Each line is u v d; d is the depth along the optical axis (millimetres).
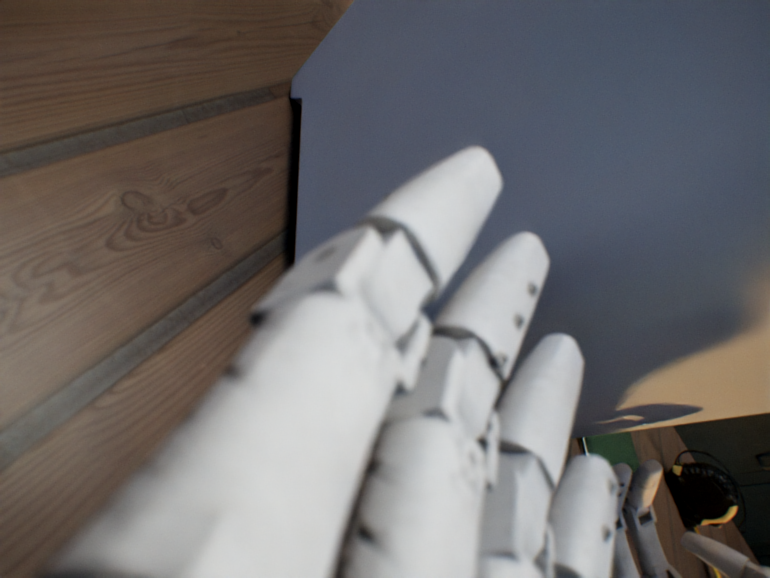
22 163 165
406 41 209
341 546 201
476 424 59
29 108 175
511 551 54
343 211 204
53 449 140
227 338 200
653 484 233
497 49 160
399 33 216
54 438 141
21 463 133
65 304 158
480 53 166
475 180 67
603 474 82
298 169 281
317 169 237
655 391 181
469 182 65
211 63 260
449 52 181
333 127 238
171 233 199
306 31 354
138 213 191
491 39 164
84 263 168
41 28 191
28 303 150
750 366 153
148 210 195
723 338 127
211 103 248
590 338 125
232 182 237
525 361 84
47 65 187
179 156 218
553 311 123
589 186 116
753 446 1135
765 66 94
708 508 559
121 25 223
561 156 126
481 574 53
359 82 232
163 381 172
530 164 133
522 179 133
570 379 81
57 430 143
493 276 73
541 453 68
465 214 63
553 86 135
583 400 191
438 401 51
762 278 98
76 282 163
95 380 156
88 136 188
